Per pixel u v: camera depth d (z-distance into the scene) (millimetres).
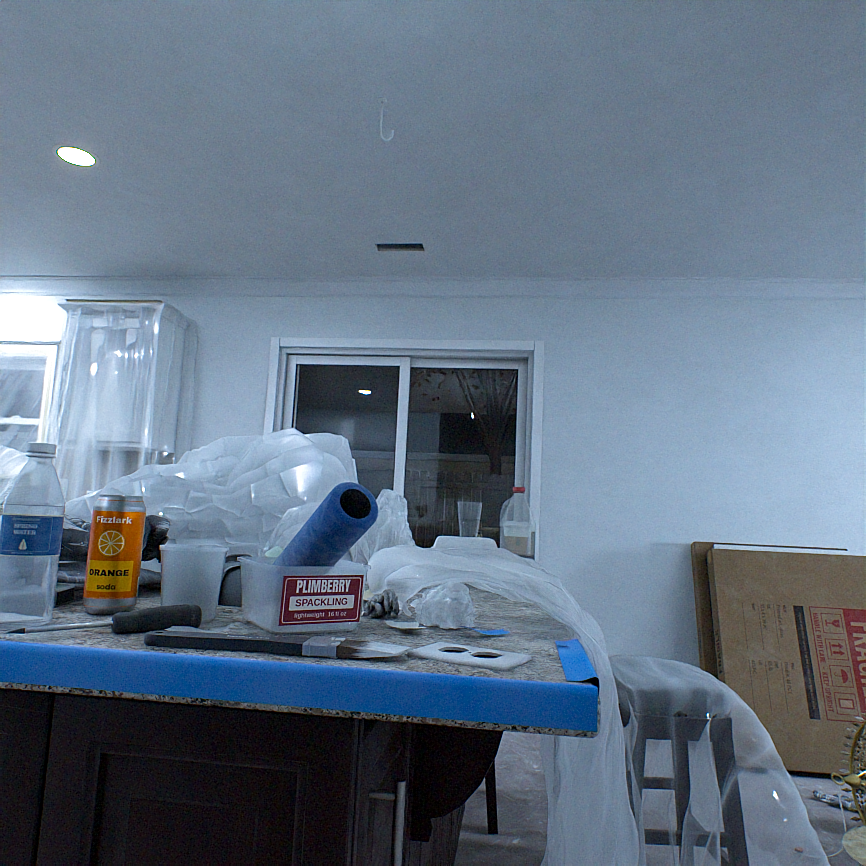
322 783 635
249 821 641
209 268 3911
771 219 2970
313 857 627
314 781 636
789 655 3130
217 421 4022
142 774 668
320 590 809
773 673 3102
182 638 696
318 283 3983
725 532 3599
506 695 594
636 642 3582
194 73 2151
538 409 3785
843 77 2028
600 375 3785
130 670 638
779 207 2857
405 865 971
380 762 819
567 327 3842
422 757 1024
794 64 1981
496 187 2799
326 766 636
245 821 642
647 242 3271
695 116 2253
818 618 3190
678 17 1820
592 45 1942
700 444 3672
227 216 3199
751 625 3205
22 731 676
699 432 3681
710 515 3619
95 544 881
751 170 2575
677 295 3773
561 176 2685
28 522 766
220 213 3170
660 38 1901
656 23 1845
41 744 673
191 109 2347
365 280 3936
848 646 3123
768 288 3683
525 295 3882
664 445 3694
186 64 2109
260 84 2191
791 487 3588
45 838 660
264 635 787
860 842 1929
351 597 832
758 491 3605
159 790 660
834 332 3663
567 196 2847
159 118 2411
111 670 640
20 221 3369
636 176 2658
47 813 663
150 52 2061
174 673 632
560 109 2250
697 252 3362
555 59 2008
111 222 3330
